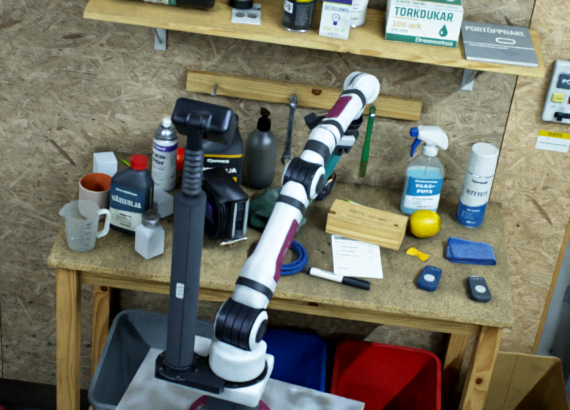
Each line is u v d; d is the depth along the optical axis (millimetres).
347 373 3214
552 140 2845
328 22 2545
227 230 2626
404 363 3184
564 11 2668
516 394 3153
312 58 2787
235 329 2219
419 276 2669
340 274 2646
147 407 2463
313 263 2671
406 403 3243
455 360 3161
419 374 3193
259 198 2759
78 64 2851
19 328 3315
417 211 2774
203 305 3212
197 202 2070
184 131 2060
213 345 2268
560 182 2906
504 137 2853
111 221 2686
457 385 3282
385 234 2725
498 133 2849
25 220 3113
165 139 2763
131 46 2813
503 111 2816
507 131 2844
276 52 2787
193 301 2192
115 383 3167
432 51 2555
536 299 3101
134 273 2589
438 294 2623
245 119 2891
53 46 2831
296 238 2742
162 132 2763
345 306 2643
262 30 2558
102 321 3199
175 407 2471
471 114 2828
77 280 2655
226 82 2820
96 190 2765
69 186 3043
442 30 2557
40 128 2958
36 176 3036
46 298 3248
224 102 2871
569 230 2979
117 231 2697
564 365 3268
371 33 2597
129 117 2917
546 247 3011
